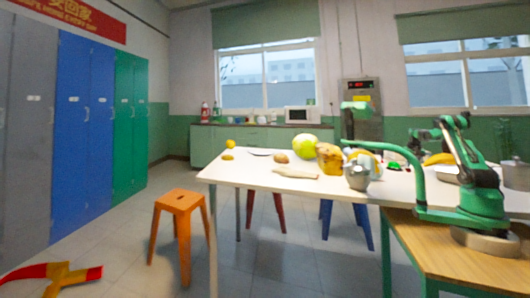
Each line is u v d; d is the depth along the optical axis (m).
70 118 1.722
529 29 2.285
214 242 1.005
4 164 1.277
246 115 3.587
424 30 2.716
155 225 1.367
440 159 0.960
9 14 1.338
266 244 1.535
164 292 1.137
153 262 1.370
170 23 4.404
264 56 3.682
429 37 2.689
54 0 2.087
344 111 0.776
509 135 2.305
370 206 2.049
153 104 3.714
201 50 4.061
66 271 1.227
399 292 1.072
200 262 1.367
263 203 2.197
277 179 0.958
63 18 2.174
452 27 2.596
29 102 1.433
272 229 1.724
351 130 0.753
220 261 1.373
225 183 0.956
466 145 0.627
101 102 2.041
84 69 1.874
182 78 4.177
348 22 3.108
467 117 0.665
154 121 3.718
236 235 1.588
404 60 2.871
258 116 3.527
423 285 0.491
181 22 4.297
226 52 3.953
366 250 1.422
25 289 1.137
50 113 1.568
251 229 1.733
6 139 1.294
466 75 2.593
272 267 1.307
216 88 3.924
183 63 4.197
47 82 1.558
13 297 1.082
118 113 2.254
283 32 3.461
